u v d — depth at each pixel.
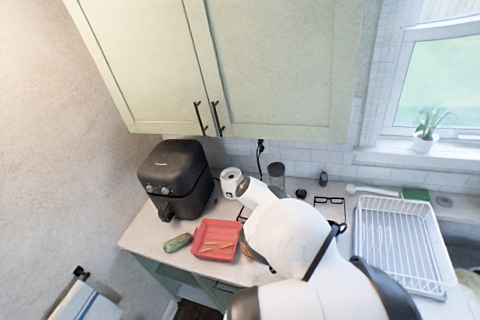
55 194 0.858
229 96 0.732
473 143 0.914
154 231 1.180
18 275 0.759
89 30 0.721
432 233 0.892
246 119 0.769
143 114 0.914
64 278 0.909
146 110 0.893
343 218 1.036
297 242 0.279
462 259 0.983
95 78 0.972
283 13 0.525
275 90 0.667
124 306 1.236
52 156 0.836
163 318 1.582
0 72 0.672
